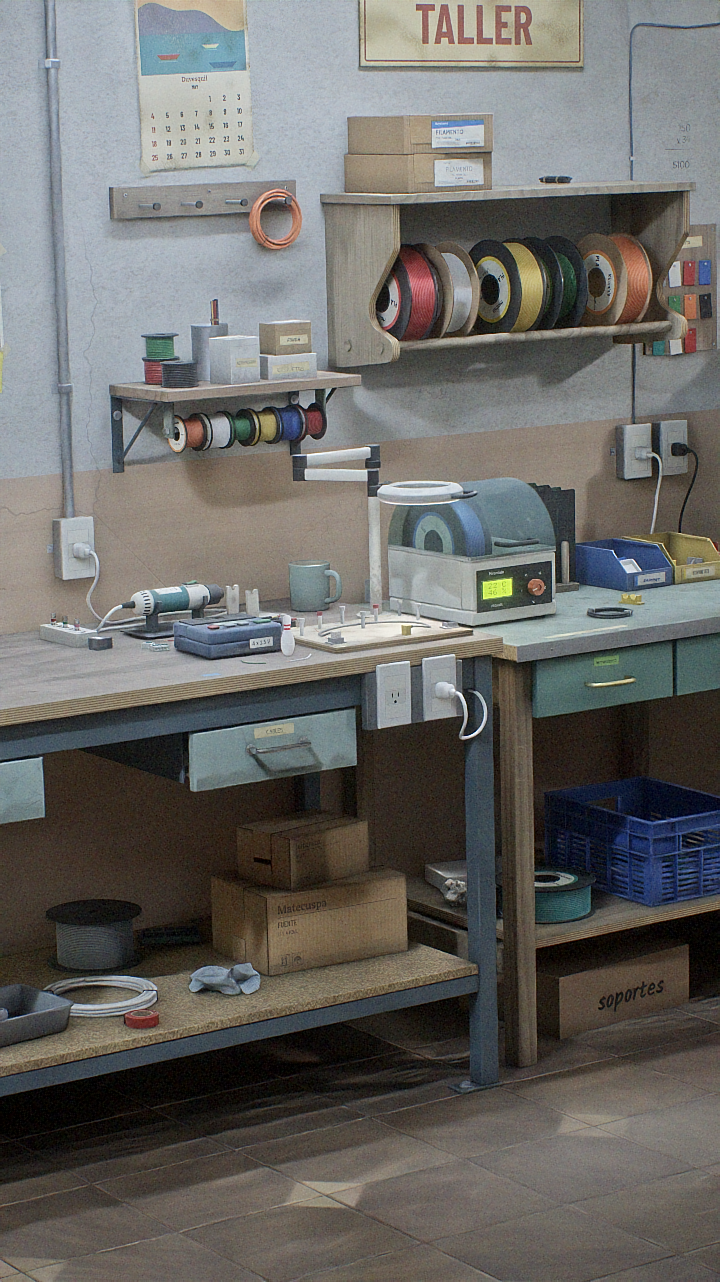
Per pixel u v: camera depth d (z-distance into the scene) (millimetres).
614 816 6208
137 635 5749
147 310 5927
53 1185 5332
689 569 6419
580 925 6006
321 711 5575
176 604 5778
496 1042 5802
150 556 5999
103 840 6020
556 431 6518
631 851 6156
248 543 6122
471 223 6328
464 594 5937
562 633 5864
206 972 5650
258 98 6006
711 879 6259
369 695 5518
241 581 6124
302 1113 5682
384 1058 5996
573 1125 5578
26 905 5942
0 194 5721
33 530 5848
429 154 5967
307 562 6045
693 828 6165
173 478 6006
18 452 5809
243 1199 5242
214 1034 5447
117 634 5794
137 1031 5389
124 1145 5529
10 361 5776
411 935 6184
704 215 6671
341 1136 5550
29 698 5189
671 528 6728
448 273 6044
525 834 5849
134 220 5886
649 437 6610
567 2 6385
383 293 6102
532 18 6340
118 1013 5483
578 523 6582
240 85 5976
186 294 5971
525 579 5992
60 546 5847
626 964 6179
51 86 5733
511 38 6317
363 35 6115
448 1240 5030
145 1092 5823
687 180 6632
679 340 6659
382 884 5804
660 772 6798
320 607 5991
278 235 6071
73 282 5829
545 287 6166
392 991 5652
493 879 5749
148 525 5988
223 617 5617
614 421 6602
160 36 5864
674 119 6591
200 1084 5863
